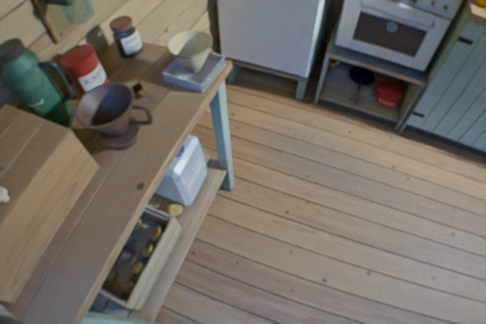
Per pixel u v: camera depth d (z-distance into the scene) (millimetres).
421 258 1323
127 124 649
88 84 734
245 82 1947
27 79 556
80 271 530
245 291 1250
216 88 823
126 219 595
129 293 1011
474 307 1177
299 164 1609
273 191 1520
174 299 1222
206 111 1806
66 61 680
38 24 639
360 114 1785
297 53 1522
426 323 1155
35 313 477
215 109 989
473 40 1078
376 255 1337
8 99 631
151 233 1116
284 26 1413
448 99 1372
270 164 1607
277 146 1671
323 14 1461
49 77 619
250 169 1588
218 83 825
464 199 1495
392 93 1711
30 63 547
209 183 1295
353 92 1809
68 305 492
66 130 535
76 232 574
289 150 1658
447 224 1416
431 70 1378
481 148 1524
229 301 1225
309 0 1248
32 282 510
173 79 798
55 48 720
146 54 887
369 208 1471
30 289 502
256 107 1827
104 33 880
